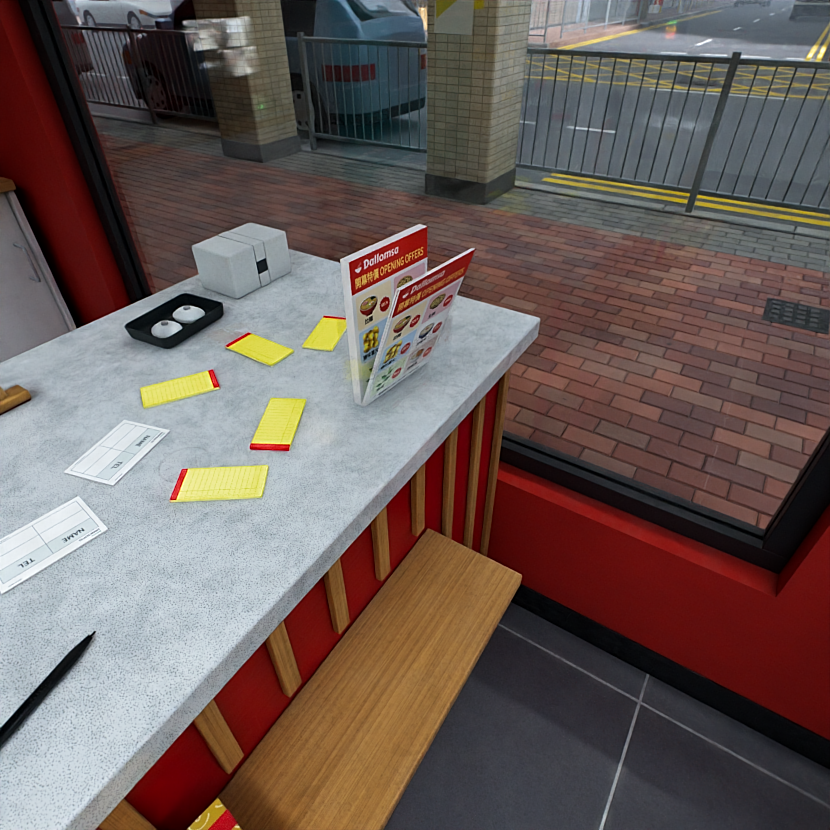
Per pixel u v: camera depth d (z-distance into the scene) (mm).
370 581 801
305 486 635
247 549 565
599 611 1350
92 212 1731
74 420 734
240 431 713
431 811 1148
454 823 1132
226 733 576
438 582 847
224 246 993
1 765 410
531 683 1356
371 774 642
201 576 539
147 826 512
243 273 999
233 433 710
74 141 1599
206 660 472
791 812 1143
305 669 715
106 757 414
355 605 784
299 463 665
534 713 1301
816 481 935
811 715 1151
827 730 1149
